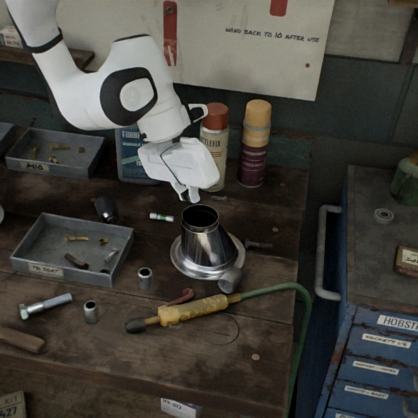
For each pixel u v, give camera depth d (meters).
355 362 1.108
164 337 0.975
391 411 1.181
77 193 1.282
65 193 1.280
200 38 1.223
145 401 1.654
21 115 1.479
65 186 1.300
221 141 1.225
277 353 0.960
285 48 1.200
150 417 1.615
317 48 1.187
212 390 0.899
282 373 0.930
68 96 0.933
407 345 1.047
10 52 1.246
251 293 1.036
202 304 0.999
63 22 1.266
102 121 0.906
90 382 0.945
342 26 1.190
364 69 1.235
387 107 1.279
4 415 1.573
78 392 1.668
